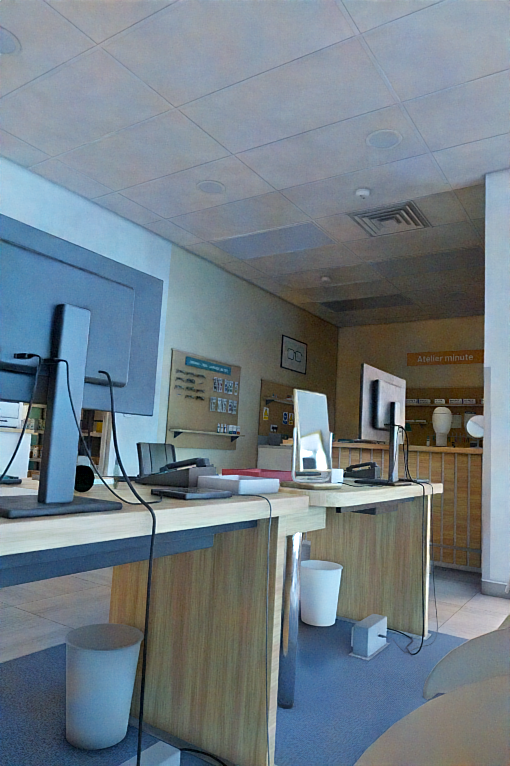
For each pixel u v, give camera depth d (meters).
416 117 3.243
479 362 7.513
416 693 1.985
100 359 1.032
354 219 4.707
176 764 1.297
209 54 2.816
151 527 1.012
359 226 4.846
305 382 7.837
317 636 2.538
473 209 4.397
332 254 5.588
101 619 2.603
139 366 1.156
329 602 2.699
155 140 3.654
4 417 3.605
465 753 0.581
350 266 5.917
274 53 2.783
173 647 1.634
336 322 8.521
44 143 3.768
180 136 3.589
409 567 2.678
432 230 4.852
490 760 0.570
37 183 4.225
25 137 3.704
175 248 5.551
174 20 2.600
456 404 7.428
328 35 2.640
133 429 5.027
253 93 3.109
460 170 3.812
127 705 1.572
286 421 7.333
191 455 5.708
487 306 3.722
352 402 8.497
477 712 0.593
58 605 2.779
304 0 2.441
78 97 3.235
